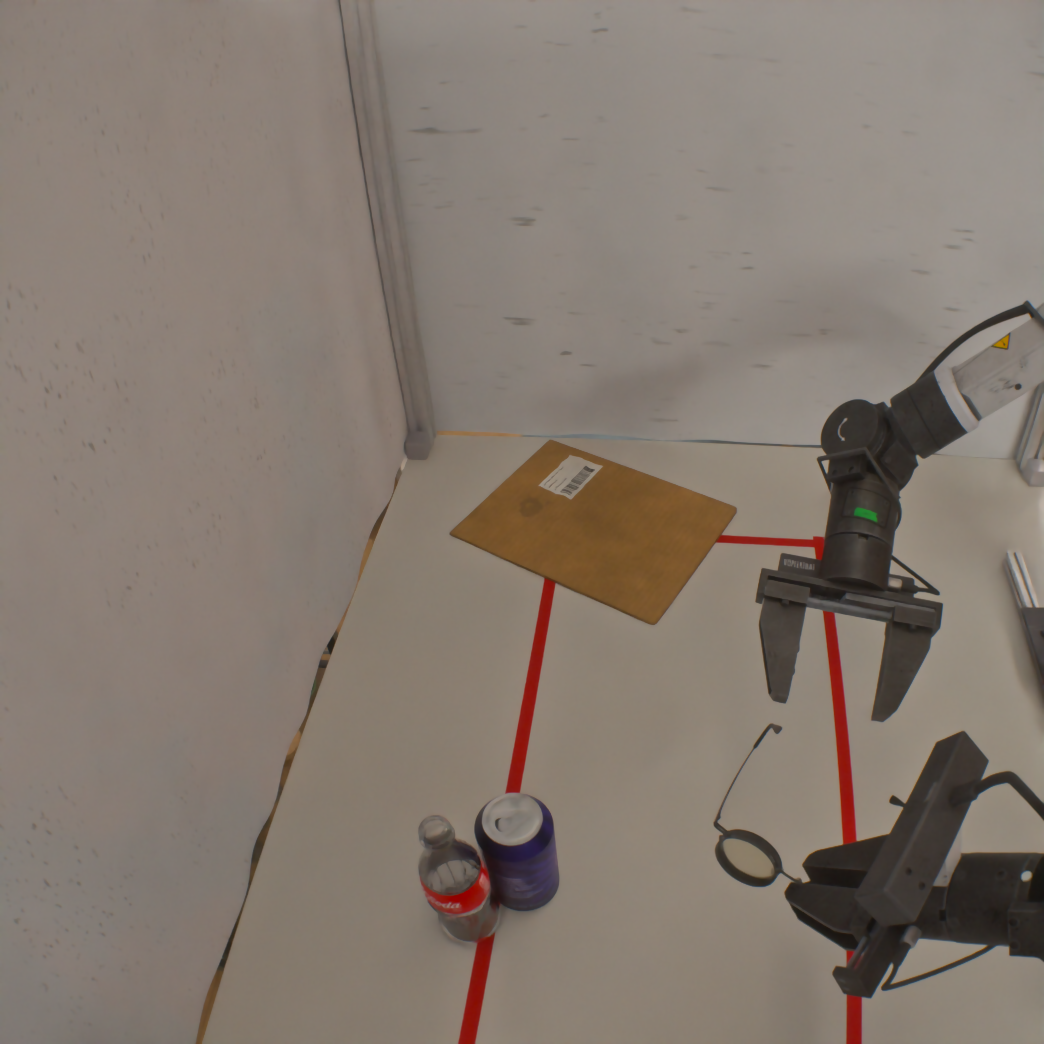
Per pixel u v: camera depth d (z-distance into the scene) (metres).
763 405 1.051
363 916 0.636
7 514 0.379
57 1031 0.370
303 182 0.738
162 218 0.509
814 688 0.785
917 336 0.946
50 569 0.419
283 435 0.741
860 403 0.638
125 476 0.496
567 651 0.848
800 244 0.896
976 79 0.715
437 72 0.820
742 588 0.896
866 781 0.698
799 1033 0.527
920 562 0.902
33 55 0.343
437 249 0.973
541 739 0.768
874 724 0.744
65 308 0.417
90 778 0.453
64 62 0.373
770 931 0.600
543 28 0.773
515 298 1.001
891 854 0.384
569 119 0.843
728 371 1.028
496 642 0.864
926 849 0.380
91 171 0.424
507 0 0.753
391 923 0.631
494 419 1.132
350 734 0.784
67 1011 0.386
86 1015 0.405
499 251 0.961
